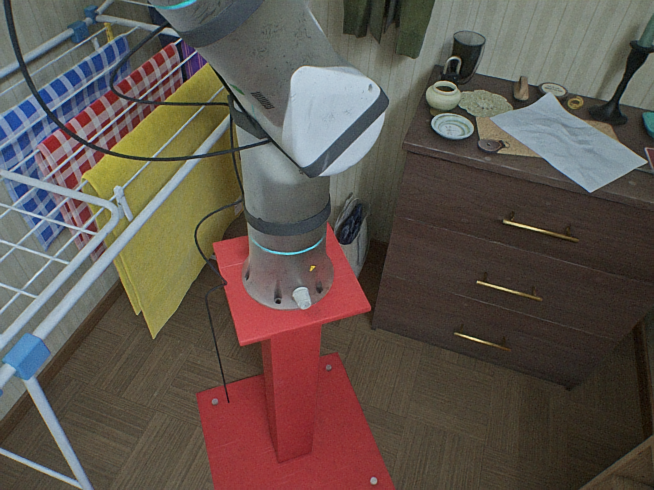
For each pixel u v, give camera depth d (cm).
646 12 111.6
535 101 125.2
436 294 143.6
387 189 172.9
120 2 136.4
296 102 46.6
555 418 151.6
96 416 144.4
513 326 142.3
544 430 148.8
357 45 139.9
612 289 120.9
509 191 111.2
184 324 167.7
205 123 110.5
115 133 102.3
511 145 110.6
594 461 143.1
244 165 64.4
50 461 135.0
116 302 172.3
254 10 37.9
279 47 41.9
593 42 119.5
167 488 132.1
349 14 122.5
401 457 141.1
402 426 147.4
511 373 161.6
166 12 38.0
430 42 132.6
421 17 114.4
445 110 114.6
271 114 48.8
